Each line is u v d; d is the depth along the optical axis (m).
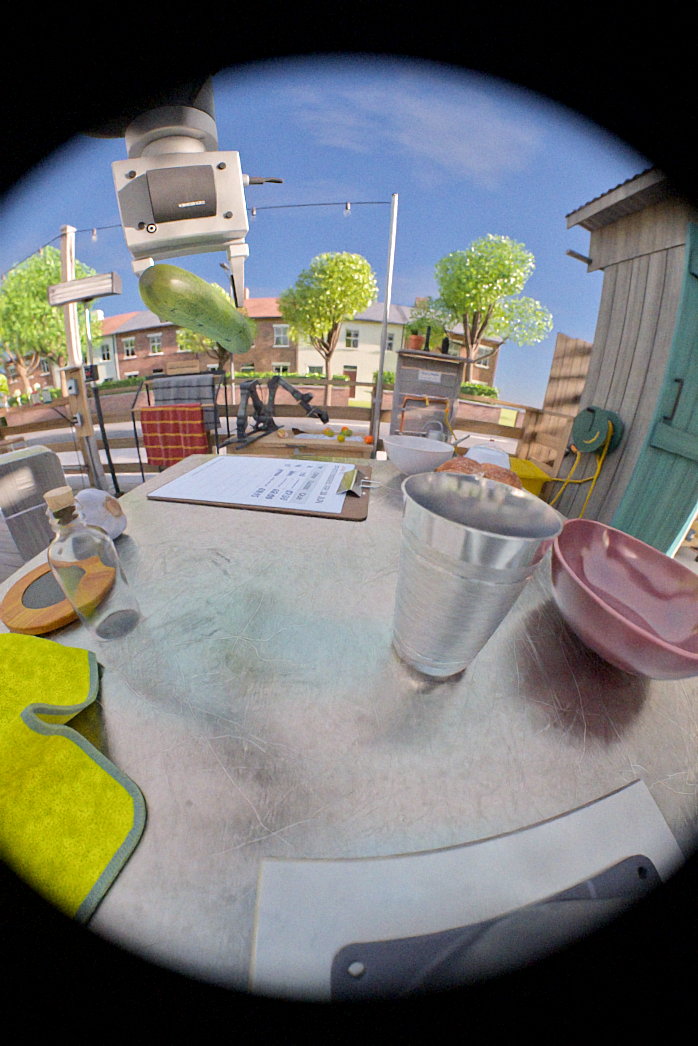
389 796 0.094
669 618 0.154
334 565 0.244
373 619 0.190
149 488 0.380
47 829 0.052
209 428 2.278
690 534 1.792
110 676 0.126
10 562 1.319
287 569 0.235
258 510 0.332
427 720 0.126
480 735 0.117
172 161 0.107
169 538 0.263
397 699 0.137
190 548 0.250
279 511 0.331
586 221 1.184
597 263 1.320
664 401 0.800
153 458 2.175
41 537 1.240
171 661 0.144
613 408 1.508
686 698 0.112
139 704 0.117
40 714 0.073
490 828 0.078
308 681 0.145
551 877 0.051
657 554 0.178
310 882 0.058
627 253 1.052
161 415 1.999
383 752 0.112
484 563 0.097
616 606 0.186
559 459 2.121
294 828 0.080
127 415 2.297
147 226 0.130
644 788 0.070
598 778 0.087
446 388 2.230
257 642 0.166
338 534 0.293
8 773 0.053
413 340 1.943
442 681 0.147
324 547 0.269
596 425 1.521
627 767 0.088
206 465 0.475
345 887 0.057
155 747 0.100
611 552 0.213
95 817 0.064
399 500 0.386
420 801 0.091
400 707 0.133
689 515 0.987
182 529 0.280
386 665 0.157
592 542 0.223
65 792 0.068
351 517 0.323
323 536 0.287
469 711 0.130
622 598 0.192
